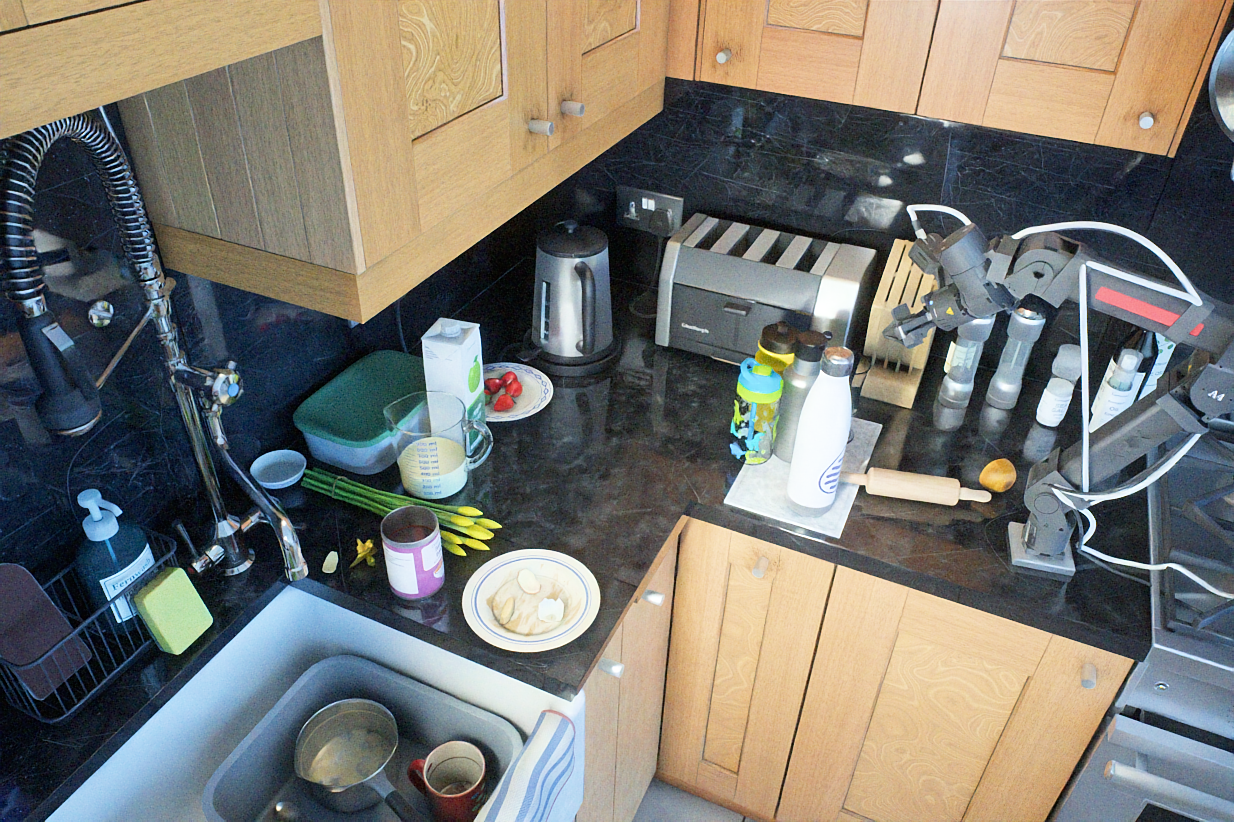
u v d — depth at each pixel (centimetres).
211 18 75.8
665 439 155.0
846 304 157.6
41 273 102.2
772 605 149.9
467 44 111.9
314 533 133.9
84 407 84.1
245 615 121.8
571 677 114.3
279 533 96.4
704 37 166.1
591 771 139.3
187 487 131.8
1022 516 141.5
